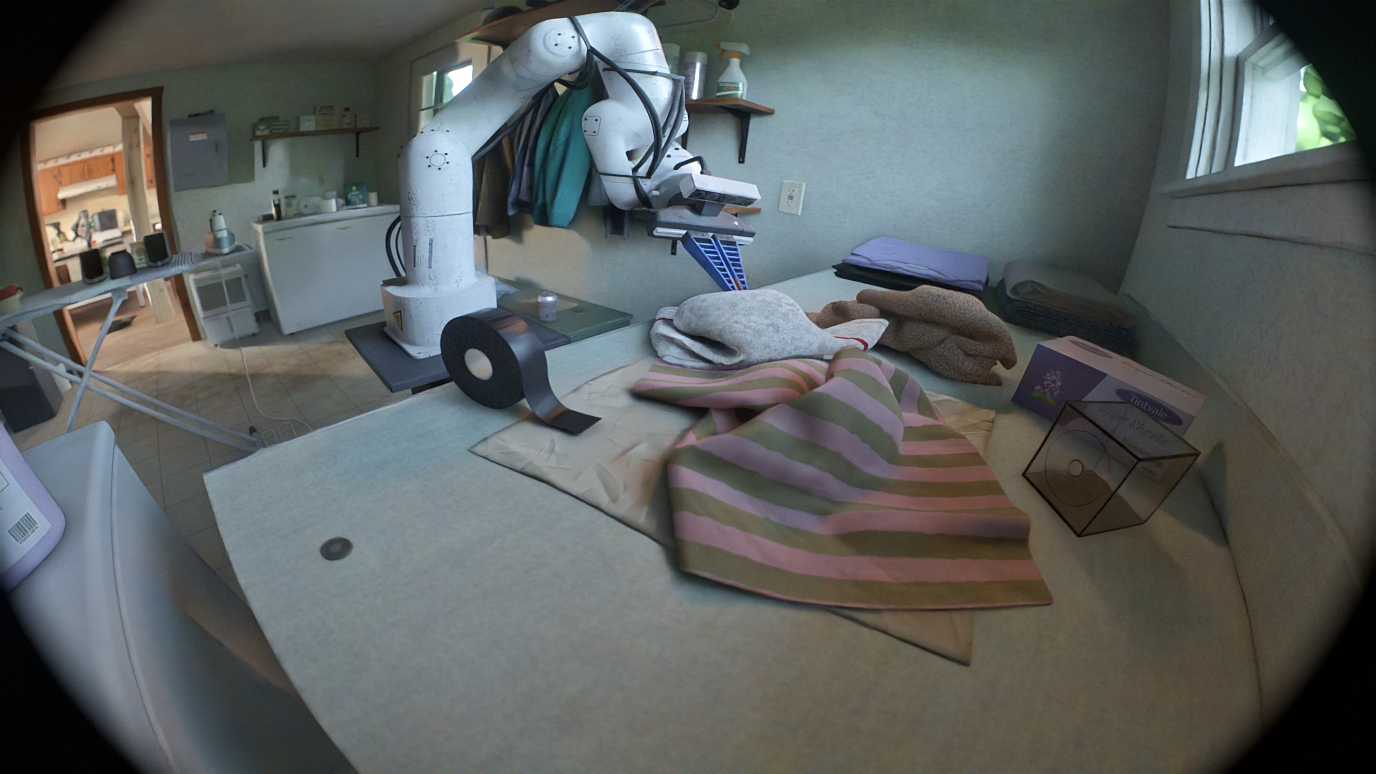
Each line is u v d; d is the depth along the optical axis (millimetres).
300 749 204
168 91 1443
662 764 121
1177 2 422
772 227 1403
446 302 480
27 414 1103
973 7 774
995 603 191
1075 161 833
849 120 1122
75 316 2637
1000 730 125
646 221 1673
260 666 283
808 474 268
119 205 3153
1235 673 111
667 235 520
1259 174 233
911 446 327
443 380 528
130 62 1025
